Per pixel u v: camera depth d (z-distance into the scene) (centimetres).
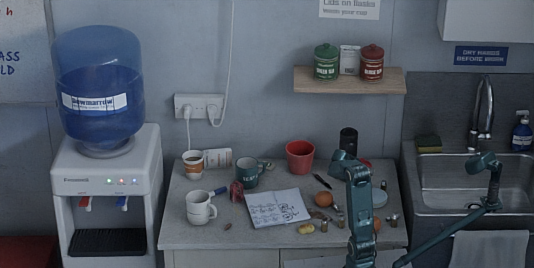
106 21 293.5
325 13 303.5
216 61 306.9
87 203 286.1
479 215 266.6
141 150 292.6
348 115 325.9
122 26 295.3
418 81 322.1
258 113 319.9
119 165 284.1
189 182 311.4
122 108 276.0
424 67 320.4
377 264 286.0
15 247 315.1
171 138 319.8
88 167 281.5
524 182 338.0
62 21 291.2
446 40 299.0
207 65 307.2
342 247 295.2
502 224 304.6
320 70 300.3
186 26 298.7
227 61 307.5
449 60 320.5
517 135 332.2
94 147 291.4
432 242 265.3
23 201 324.0
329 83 302.6
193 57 304.8
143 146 294.8
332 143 331.1
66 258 295.8
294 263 282.4
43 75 298.4
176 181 311.1
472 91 327.7
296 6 300.9
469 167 261.7
